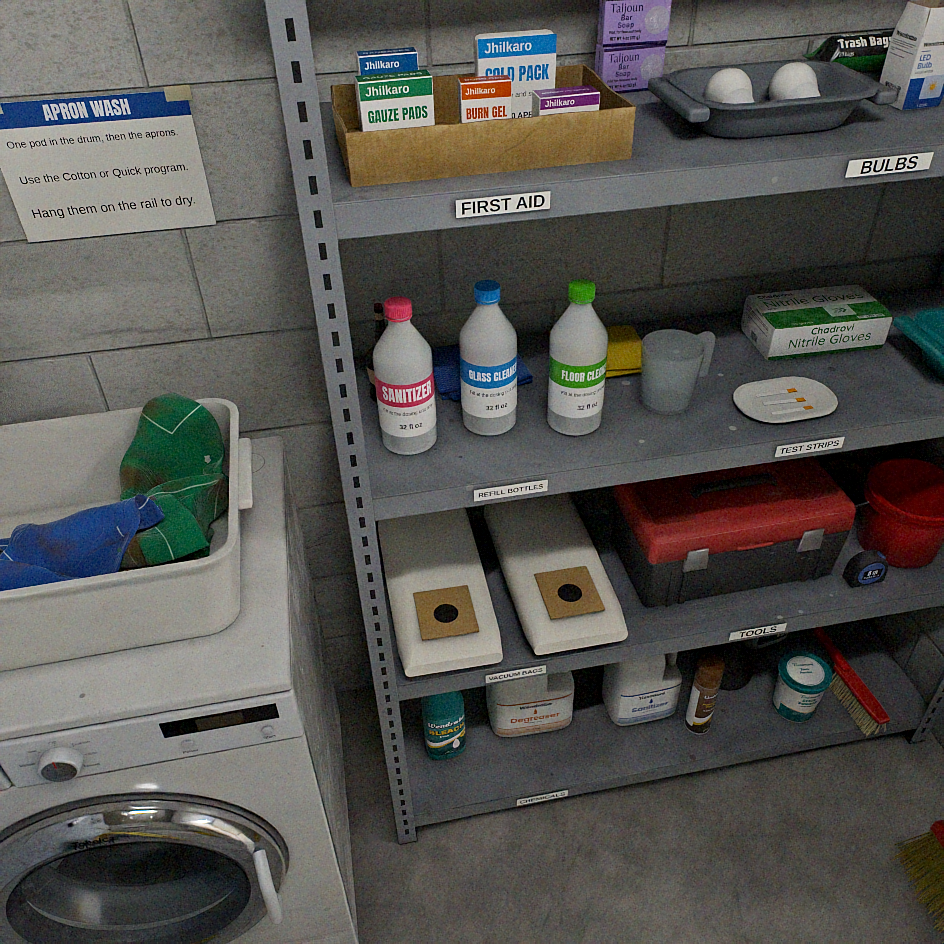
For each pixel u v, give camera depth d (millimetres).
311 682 1414
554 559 1600
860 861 1762
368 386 1441
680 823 1834
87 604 1072
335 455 1671
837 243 1593
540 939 1659
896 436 1340
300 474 1684
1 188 1258
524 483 1245
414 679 1495
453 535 1659
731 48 1336
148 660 1142
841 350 1480
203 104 1240
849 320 1443
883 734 1922
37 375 1449
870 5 1337
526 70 1067
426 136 962
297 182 919
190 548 1205
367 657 2060
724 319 1586
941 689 1843
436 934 1671
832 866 1756
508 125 975
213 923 1401
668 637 1554
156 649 1156
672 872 1753
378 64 1029
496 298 1204
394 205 957
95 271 1359
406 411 1235
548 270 1512
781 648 2067
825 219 1557
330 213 946
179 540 1201
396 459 1283
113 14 1151
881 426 1321
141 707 1087
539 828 1833
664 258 1542
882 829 1814
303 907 1487
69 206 1287
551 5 1248
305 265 1420
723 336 1539
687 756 1847
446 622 1484
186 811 1207
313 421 1613
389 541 1655
